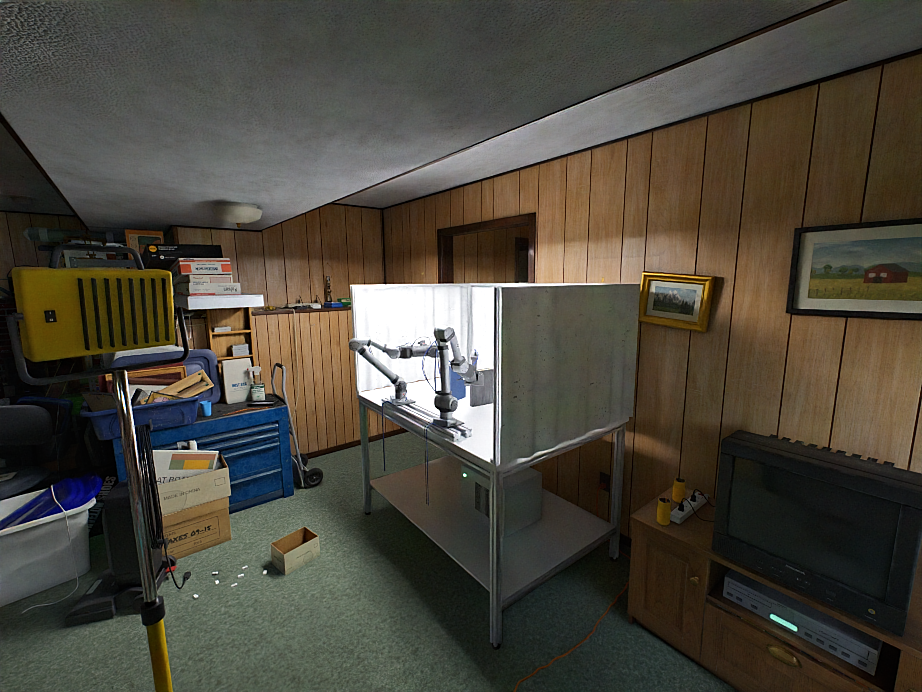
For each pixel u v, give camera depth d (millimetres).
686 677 1699
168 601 2129
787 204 1759
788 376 1818
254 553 2495
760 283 1863
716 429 2071
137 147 1419
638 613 1901
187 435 2677
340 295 4284
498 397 1634
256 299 2948
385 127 1251
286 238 3888
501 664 1762
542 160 2717
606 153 2376
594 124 2092
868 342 1609
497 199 3098
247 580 2271
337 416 3941
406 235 4147
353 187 2052
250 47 819
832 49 1427
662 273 2162
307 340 3677
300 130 1270
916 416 1531
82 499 2434
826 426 1735
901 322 1535
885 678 1316
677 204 2103
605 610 2042
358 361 2733
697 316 2077
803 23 1278
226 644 1873
